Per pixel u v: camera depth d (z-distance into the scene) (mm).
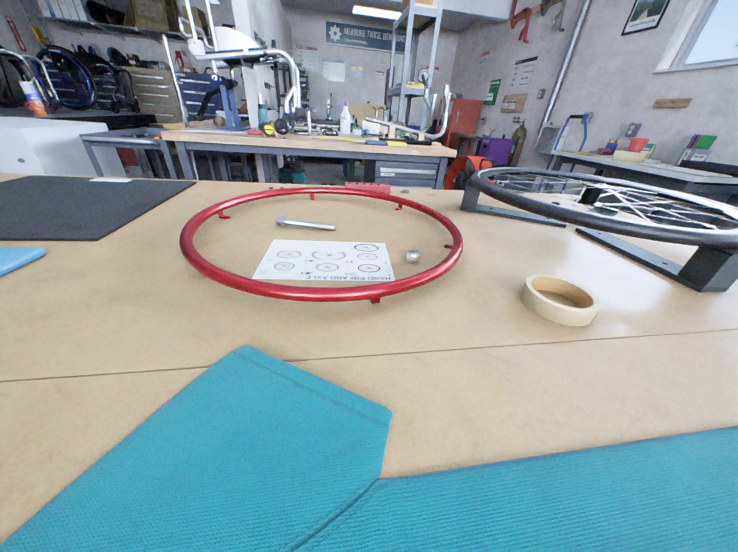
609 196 841
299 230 558
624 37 2531
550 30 3358
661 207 1797
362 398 235
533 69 3639
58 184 681
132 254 426
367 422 218
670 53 2251
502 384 266
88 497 166
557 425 234
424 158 1871
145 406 221
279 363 261
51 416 209
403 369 273
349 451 198
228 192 750
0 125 1495
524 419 236
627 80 2513
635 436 230
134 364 255
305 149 1727
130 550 148
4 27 4080
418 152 1794
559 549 162
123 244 452
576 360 301
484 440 218
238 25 2330
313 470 187
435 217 632
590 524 173
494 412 240
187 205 636
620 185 805
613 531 171
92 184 701
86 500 165
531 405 249
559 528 170
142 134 1984
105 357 259
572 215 473
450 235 597
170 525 158
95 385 234
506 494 183
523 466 200
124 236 477
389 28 5410
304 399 232
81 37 4825
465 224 667
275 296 328
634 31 2437
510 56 4090
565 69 3110
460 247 472
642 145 1973
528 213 756
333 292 329
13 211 519
